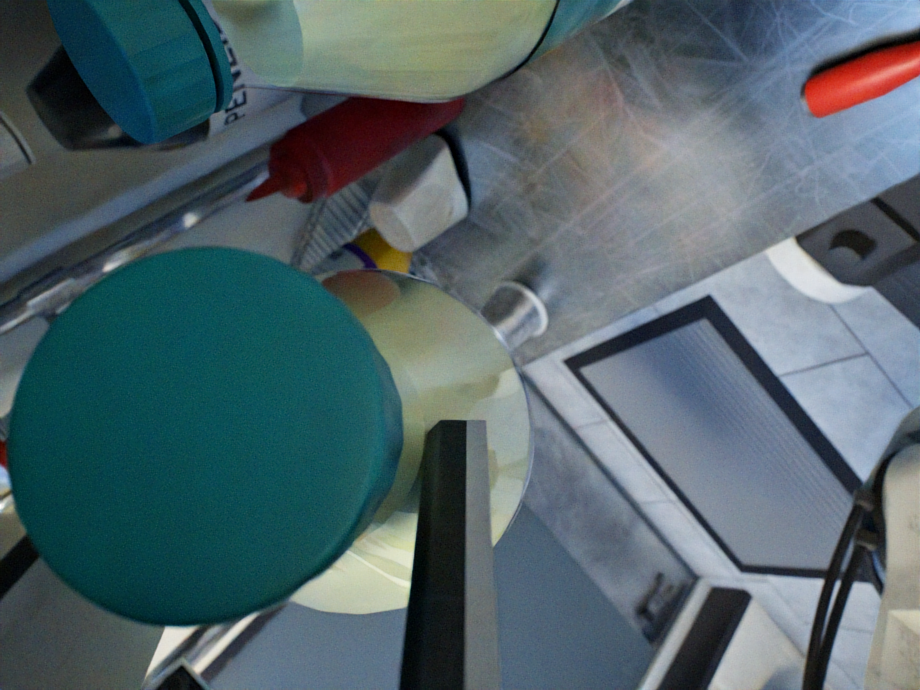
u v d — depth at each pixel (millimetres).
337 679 1382
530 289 591
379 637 1447
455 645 53
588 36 389
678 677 1680
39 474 50
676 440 1554
